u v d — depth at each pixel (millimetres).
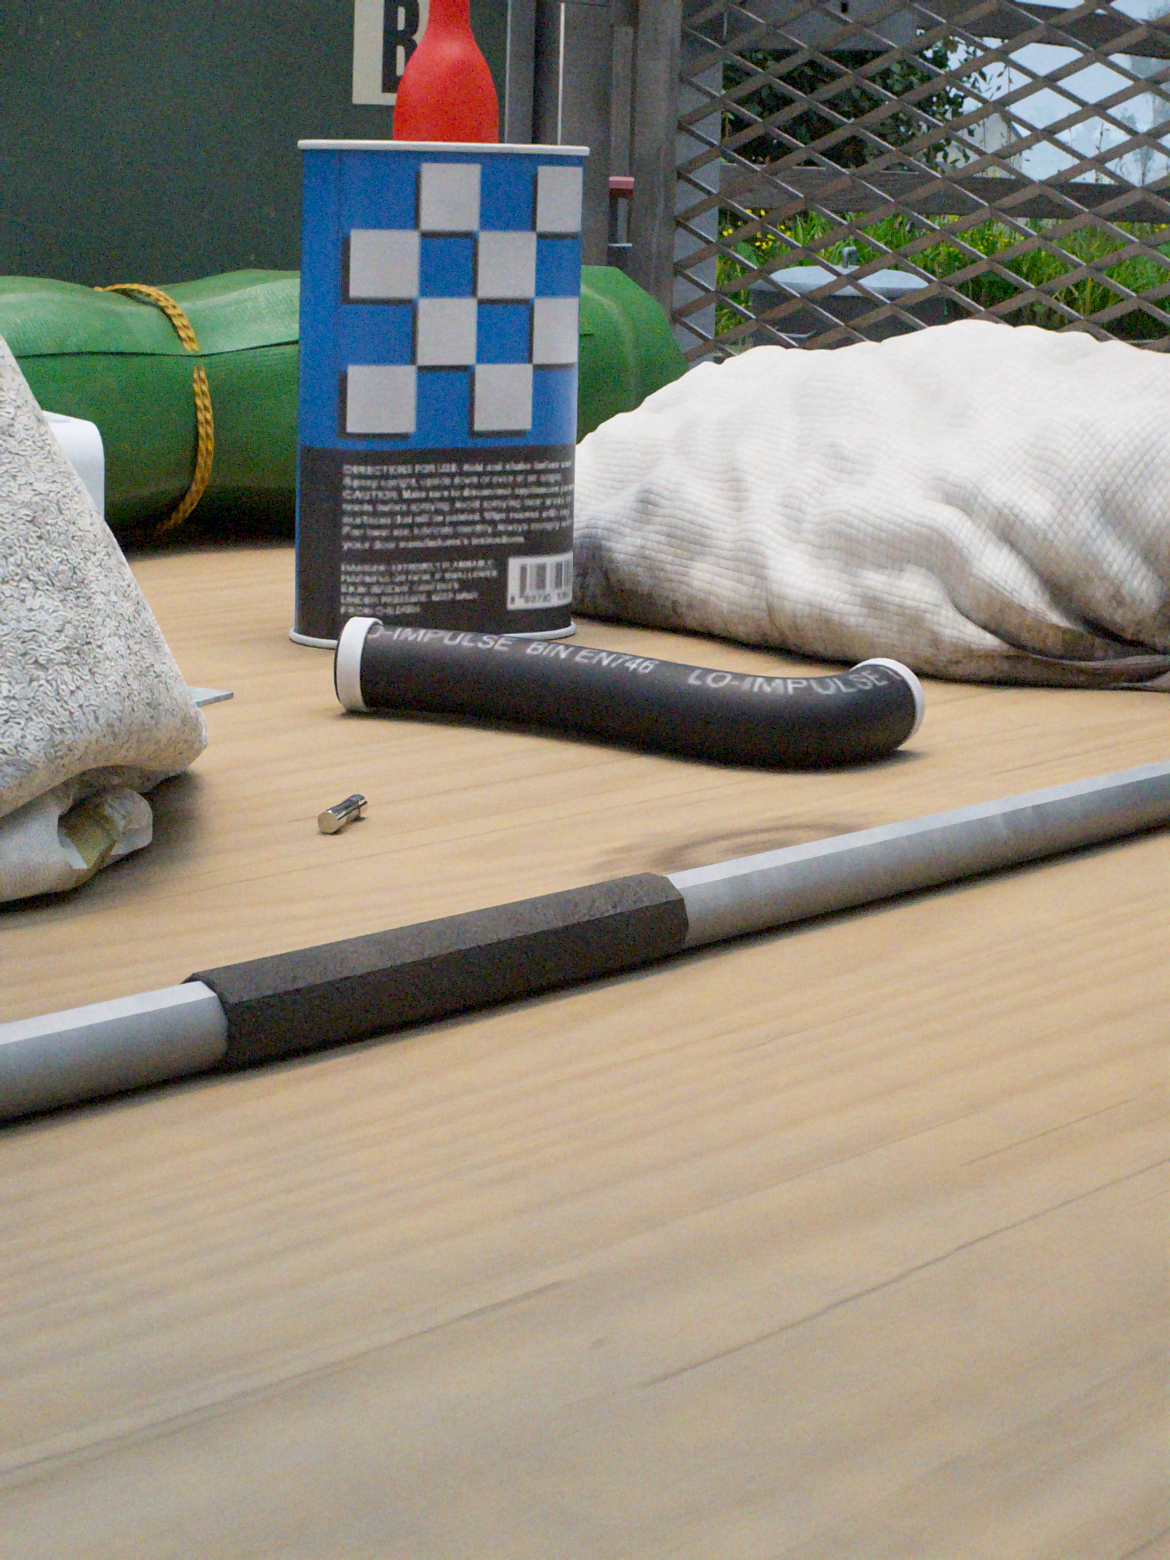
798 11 1428
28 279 1156
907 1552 337
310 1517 342
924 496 943
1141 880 676
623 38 5045
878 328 5116
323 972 525
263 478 1203
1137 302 1315
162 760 669
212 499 1207
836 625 947
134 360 1149
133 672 632
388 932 545
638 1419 374
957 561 928
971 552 925
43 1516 339
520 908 566
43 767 609
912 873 649
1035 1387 386
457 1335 400
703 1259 431
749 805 745
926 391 992
